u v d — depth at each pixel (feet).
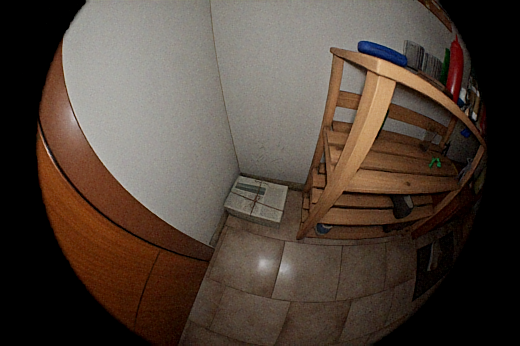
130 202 0.633
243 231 2.221
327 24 0.956
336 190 0.887
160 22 0.606
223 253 1.891
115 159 0.559
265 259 1.817
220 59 1.496
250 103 1.823
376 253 1.478
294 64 1.350
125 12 0.276
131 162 0.694
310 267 1.627
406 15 0.420
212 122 1.709
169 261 0.899
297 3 0.886
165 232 0.945
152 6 0.448
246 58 1.430
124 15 0.286
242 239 2.103
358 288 1.080
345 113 1.536
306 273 1.556
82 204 0.237
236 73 1.584
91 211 0.294
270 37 1.211
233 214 2.310
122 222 0.528
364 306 0.715
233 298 1.261
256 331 0.741
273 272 1.632
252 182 2.516
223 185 2.226
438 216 0.787
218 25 1.198
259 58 1.399
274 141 2.148
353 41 0.976
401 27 0.577
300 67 1.354
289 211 2.480
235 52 1.404
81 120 0.278
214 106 1.693
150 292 0.485
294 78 1.457
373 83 0.433
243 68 1.521
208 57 1.347
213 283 1.444
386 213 1.228
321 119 1.694
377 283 0.990
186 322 0.670
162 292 0.629
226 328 0.750
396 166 0.927
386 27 0.691
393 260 1.197
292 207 2.539
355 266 1.438
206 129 1.605
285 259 1.793
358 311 0.679
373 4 0.580
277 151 2.269
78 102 0.232
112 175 0.514
